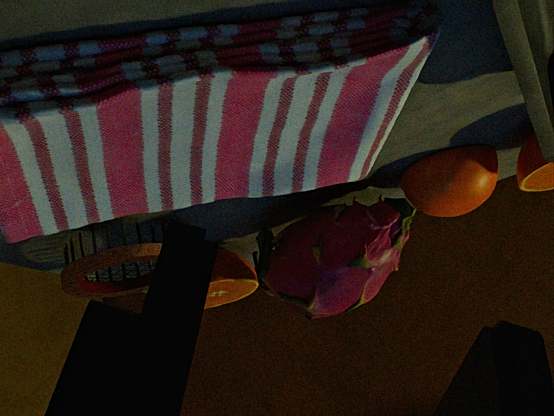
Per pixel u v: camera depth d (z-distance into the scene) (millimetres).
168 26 368
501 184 1559
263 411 1678
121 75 363
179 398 91
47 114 355
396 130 530
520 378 107
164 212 575
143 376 90
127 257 554
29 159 423
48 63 359
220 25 371
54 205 474
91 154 438
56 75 362
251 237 668
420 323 1573
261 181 508
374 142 484
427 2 389
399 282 1607
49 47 357
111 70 362
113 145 436
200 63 368
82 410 94
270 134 464
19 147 407
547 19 428
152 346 93
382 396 1578
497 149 603
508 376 108
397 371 1575
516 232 1529
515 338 112
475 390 114
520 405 104
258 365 1703
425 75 467
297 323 1683
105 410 95
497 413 105
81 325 103
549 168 559
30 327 1664
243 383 1710
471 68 472
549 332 1471
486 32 437
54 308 1744
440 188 581
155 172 478
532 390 106
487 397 109
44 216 477
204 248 109
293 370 1667
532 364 109
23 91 352
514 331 113
